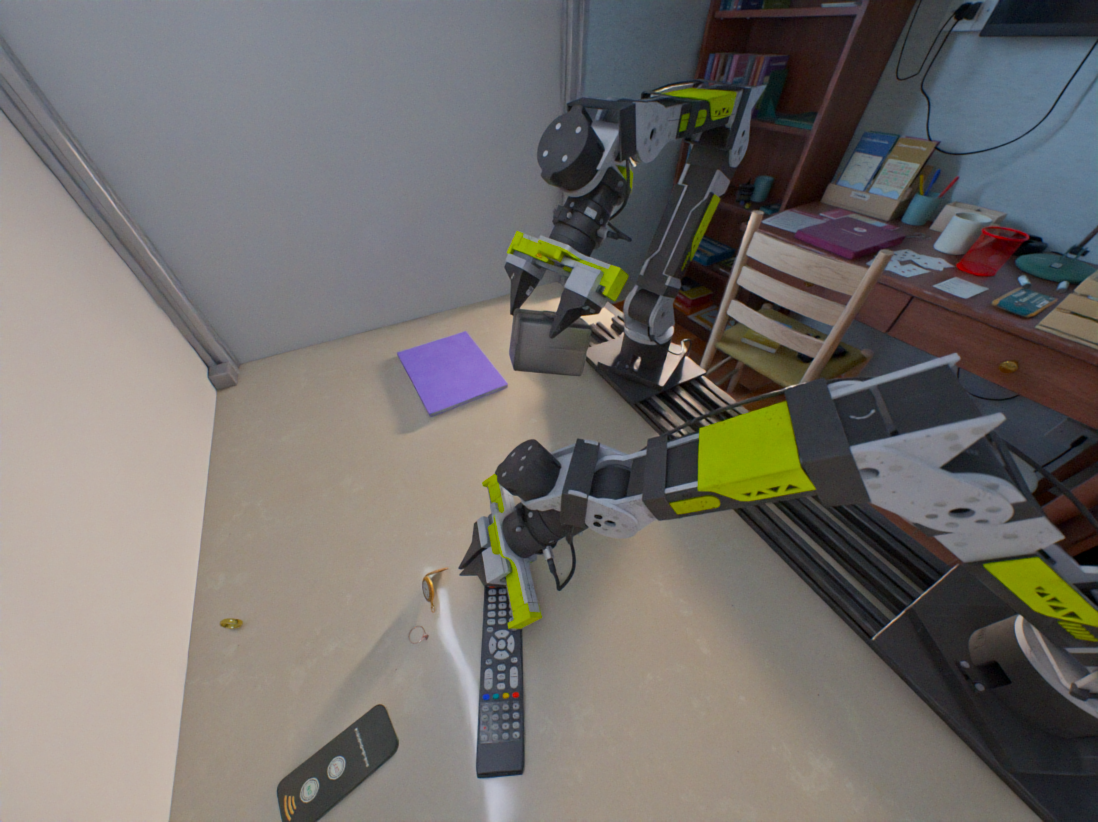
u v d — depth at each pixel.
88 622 0.370
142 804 0.358
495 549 0.451
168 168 0.641
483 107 0.794
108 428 0.483
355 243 0.836
